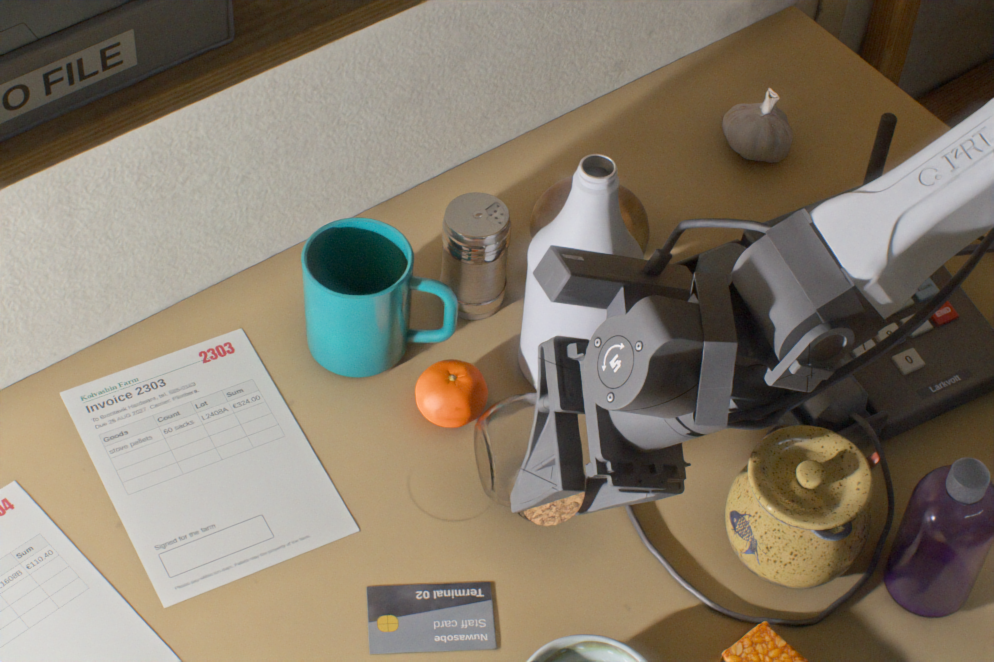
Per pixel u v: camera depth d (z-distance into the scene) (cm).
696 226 122.3
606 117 161.4
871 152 147.9
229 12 91.2
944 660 126.7
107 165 131.2
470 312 144.3
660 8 161.4
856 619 128.6
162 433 136.3
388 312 135.6
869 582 130.7
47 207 130.1
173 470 134.1
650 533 132.6
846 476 126.2
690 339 108.3
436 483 134.6
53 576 127.6
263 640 125.2
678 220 153.5
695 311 111.1
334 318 135.4
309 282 134.6
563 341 121.7
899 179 108.9
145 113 90.3
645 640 126.7
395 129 149.3
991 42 205.9
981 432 140.2
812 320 108.4
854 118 163.0
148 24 88.3
